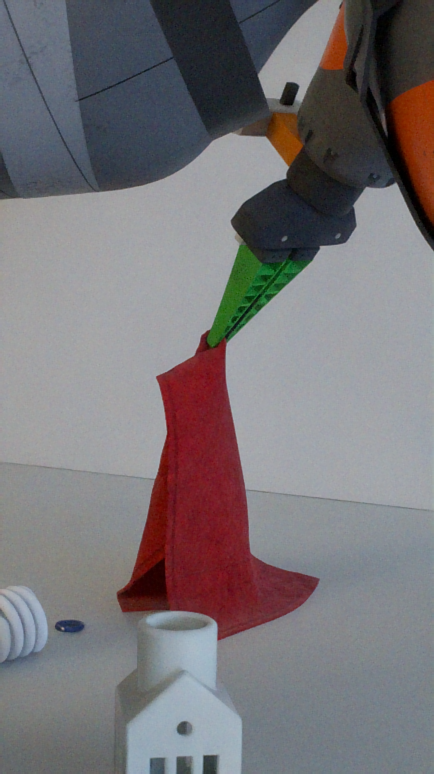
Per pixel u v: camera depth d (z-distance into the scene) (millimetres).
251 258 984
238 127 498
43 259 1790
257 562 1189
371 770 740
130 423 1741
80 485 1673
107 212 1731
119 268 1729
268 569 1183
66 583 1159
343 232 1009
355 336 1569
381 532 1408
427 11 455
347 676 909
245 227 945
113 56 442
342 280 1571
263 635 1006
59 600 1100
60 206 1768
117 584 1158
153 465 1729
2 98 446
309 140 917
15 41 436
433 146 474
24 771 729
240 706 843
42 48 437
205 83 460
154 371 1715
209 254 1659
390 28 473
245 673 911
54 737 782
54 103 448
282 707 842
